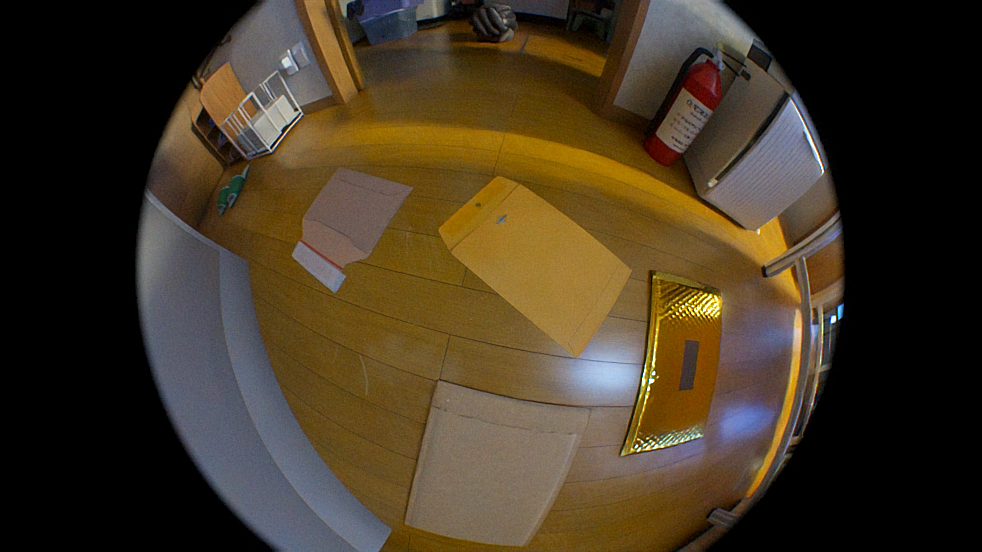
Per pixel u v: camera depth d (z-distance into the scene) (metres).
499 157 0.429
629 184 0.416
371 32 0.823
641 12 0.142
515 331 0.321
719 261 0.359
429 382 0.295
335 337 0.312
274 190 0.432
